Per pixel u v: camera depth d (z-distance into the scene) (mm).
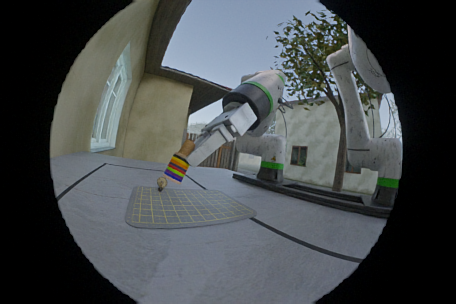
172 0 645
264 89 253
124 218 154
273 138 652
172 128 3101
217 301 57
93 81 487
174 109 3082
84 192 152
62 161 201
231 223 237
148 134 2760
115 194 221
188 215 236
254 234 199
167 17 954
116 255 72
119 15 257
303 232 196
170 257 111
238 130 199
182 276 85
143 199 248
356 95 284
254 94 238
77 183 162
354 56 69
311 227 212
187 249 136
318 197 375
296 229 212
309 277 76
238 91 237
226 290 74
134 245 106
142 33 948
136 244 110
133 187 297
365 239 95
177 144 3208
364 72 66
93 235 75
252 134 437
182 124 3244
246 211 301
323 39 1416
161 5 687
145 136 2720
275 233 202
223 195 412
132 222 150
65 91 201
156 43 1509
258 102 237
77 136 463
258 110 238
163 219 195
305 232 195
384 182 179
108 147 1395
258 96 241
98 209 135
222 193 433
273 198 443
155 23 1019
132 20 484
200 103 4753
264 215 289
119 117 1635
